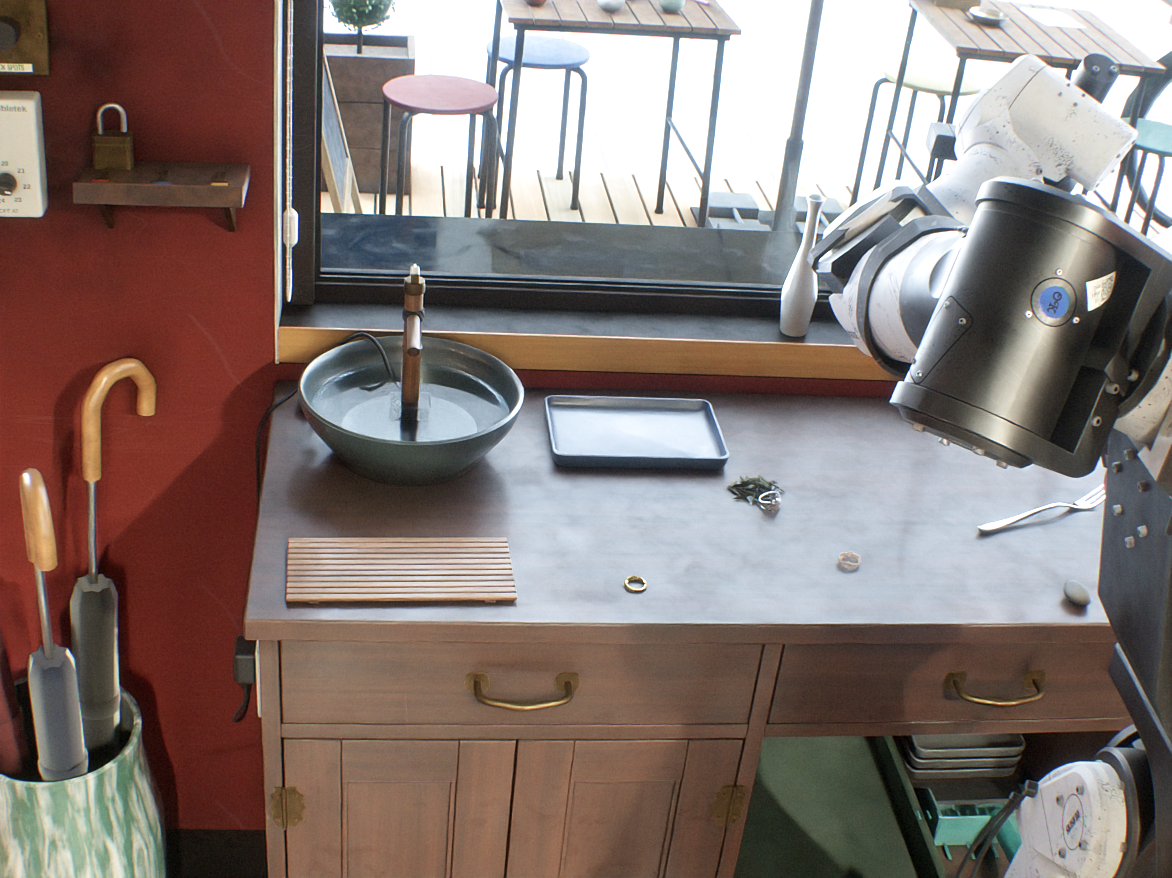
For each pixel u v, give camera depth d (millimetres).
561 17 3613
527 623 1368
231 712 1962
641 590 1423
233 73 1523
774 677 1448
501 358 1729
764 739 1929
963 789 1876
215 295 1651
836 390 1796
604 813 1529
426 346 1661
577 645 1401
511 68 4215
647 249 1985
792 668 1443
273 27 1503
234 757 2004
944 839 1787
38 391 1689
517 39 3638
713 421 1686
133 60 1504
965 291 842
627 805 1527
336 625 1346
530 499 1544
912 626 1416
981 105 1224
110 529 1796
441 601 1384
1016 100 1253
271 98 1541
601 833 1544
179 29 1493
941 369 840
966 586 1477
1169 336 838
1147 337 853
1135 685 1025
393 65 4230
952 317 844
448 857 1536
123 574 1832
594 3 3758
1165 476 841
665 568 1460
